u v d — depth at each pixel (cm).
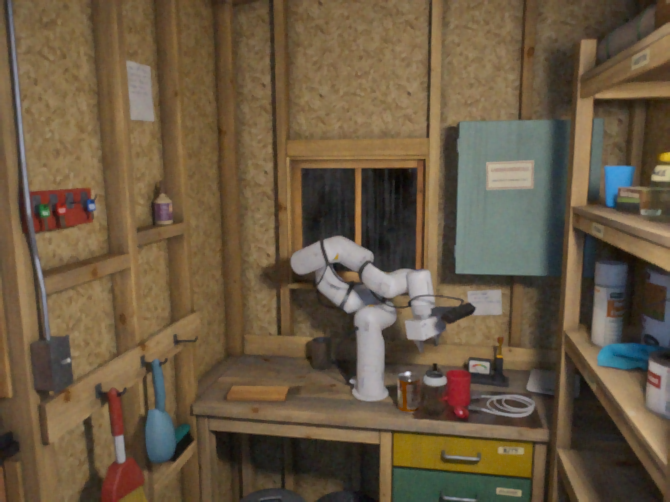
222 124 216.2
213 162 213.1
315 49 215.4
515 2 200.2
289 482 240.5
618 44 120.0
